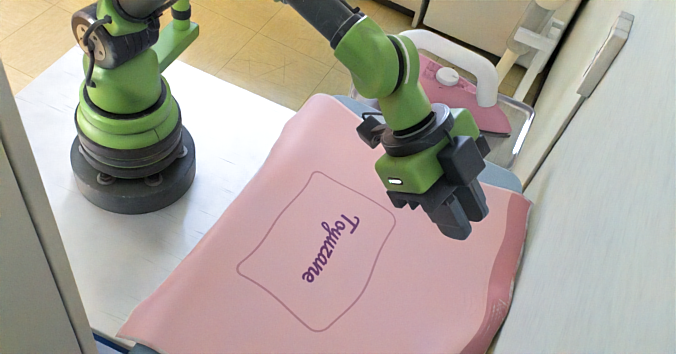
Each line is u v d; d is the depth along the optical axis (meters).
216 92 1.134
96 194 0.921
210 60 2.140
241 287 0.755
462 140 0.561
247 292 0.752
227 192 1.003
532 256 0.820
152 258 0.910
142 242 0.923
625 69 0.826
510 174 0.943
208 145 1.056
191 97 1.116
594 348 0.430
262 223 0.814
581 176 0.761
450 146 0.562
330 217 0.839
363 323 0.752
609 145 0.694
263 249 0.792
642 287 0.399
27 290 0.452
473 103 0.988
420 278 0.804
